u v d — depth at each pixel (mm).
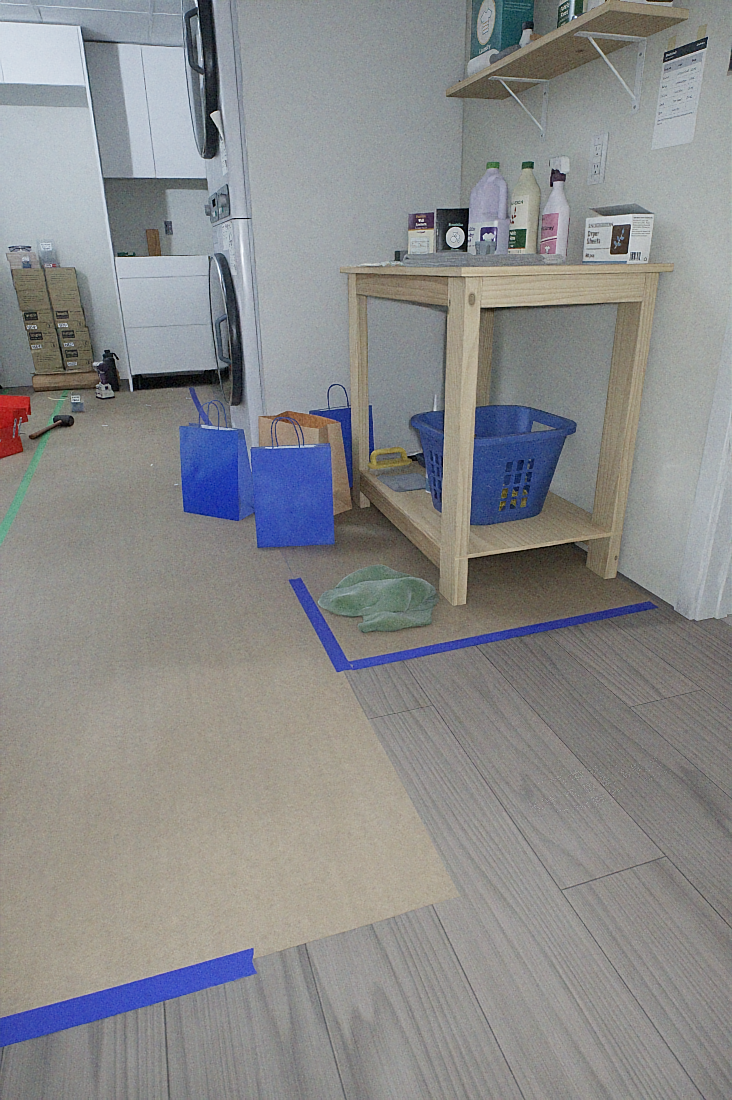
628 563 1825
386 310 2514
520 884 942
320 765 1173
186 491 2353
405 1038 756
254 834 1033
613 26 1426
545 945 856
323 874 963
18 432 3177
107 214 4292
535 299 1457
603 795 1095
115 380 4646
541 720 1277
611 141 1659
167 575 1902
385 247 2427
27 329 4731
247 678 1423
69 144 4556
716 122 1359
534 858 982
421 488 2124
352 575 1790
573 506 1956
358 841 1017
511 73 1786
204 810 1081
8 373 4966
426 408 2712
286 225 2299
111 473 2847
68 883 955
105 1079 721
